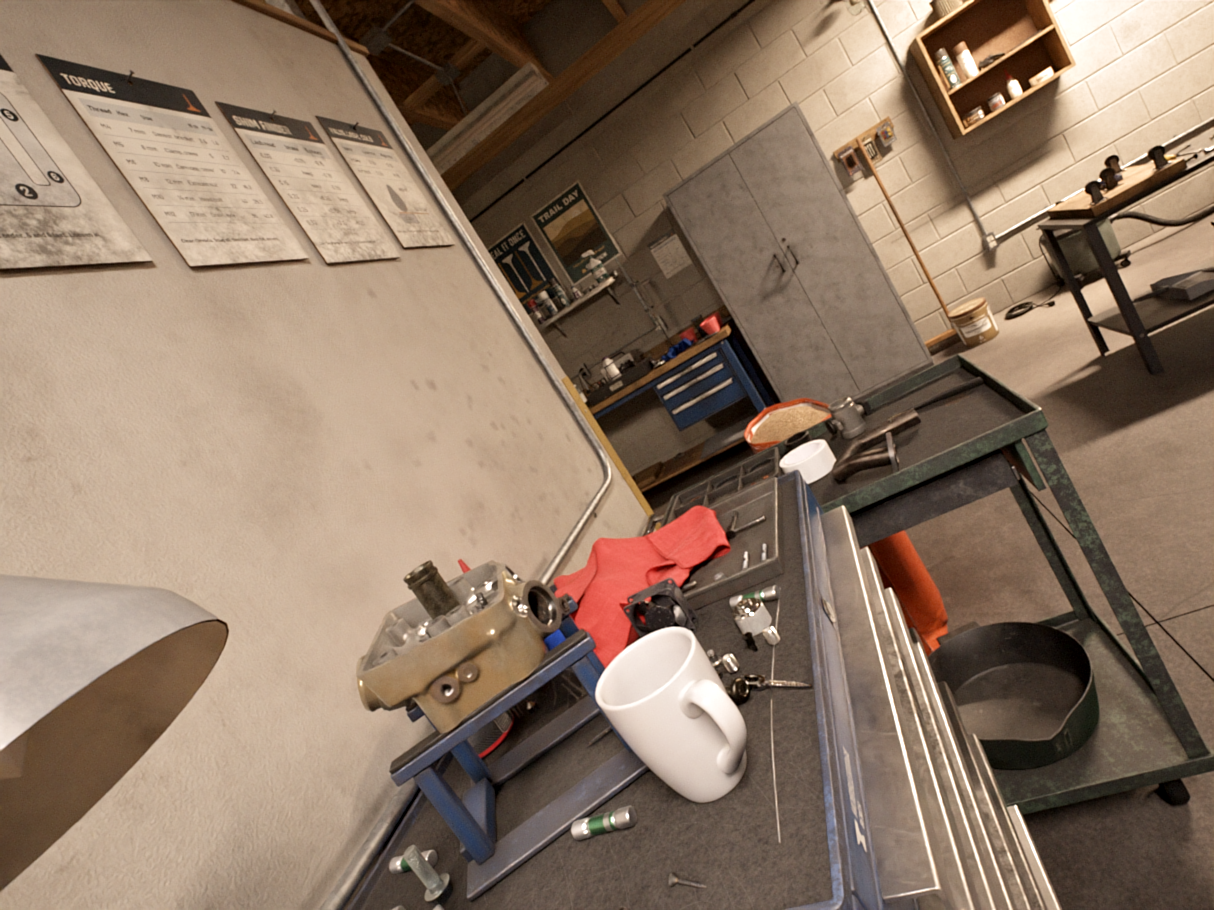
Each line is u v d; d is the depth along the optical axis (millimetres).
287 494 748
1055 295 3919
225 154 926
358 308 1031
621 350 4929
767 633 577
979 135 3958
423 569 547
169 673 268
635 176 4507
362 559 797
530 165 4653
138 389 654
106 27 851
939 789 505
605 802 520
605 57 4279
